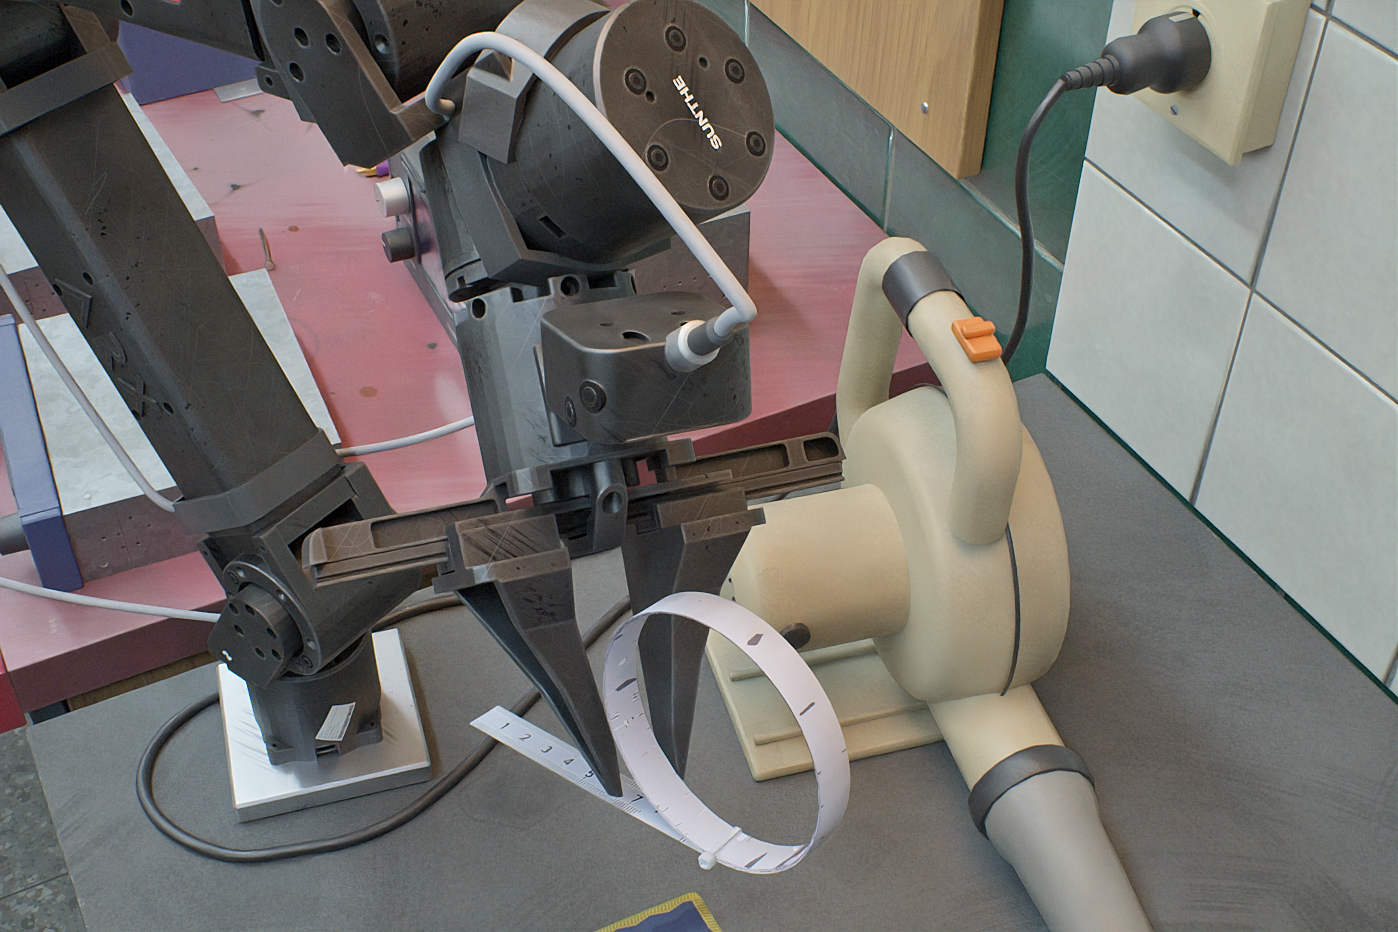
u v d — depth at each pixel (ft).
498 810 2.676
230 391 2.340
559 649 1.664
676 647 1.710
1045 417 3.396
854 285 3.770
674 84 1.524
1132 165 3.052
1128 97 3.005
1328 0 2.535
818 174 4.100
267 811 2.646
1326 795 2.719
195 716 2.807
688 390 1.443
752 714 2.792
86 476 3.037
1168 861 2.623
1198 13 2.781
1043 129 3.278
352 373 3.521
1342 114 2.576
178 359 2.293
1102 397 3.352
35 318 3.572
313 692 2.580
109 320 2.276
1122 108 3.029
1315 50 2.589
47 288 3.546
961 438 2.362
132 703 2.825
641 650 1.799
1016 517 2.489
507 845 2.628
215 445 2.322
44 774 2.716
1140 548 3.126
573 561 3.082
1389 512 2.746
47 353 2.369
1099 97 3.076
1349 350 2.714
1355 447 2.769
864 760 2.758
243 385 2.354
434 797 2.676
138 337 2.267
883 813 2.682
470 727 2.798
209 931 2.510
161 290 2.283
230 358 2.344
